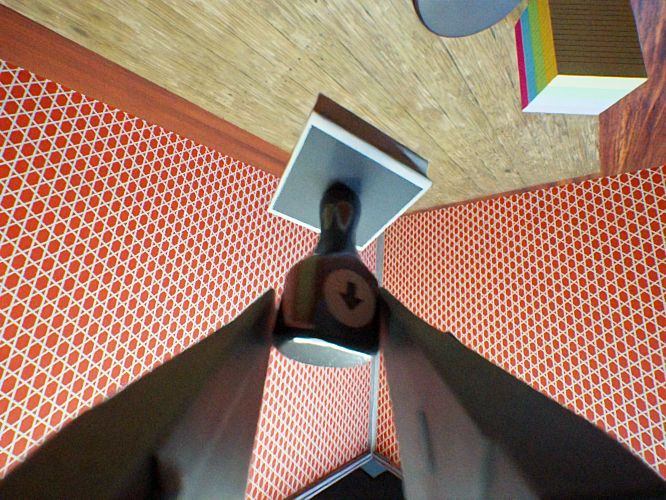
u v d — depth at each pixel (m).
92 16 0.309
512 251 0.690
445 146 0.513
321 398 0.752
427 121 0.445
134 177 0.489
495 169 0.584
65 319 0.408
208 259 0.569
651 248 0.514
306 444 0.700
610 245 0.557
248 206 0.649
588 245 0.583
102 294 0.441
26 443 0.369
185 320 0.526
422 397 0.062
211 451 0.052
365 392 0.889
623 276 0.534
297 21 0.297
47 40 0.349
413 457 0.068
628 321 0.517
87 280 0.430
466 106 0.405
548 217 0.648
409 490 0.071
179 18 0.304
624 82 0.218
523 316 0.644
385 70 0.352
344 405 0.814
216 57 0.352
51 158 0.415
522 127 0.442
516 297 0.663
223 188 0.608
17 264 0.379
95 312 0.433
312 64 0.351
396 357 0.081
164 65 0.372
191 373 0.053
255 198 0.665
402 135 0.489
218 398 0.055
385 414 0.867
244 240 0.633
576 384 0.552
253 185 0.665
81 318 0.421
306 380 0.721
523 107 0.258
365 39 0.311
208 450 0.051
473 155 0.536
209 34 0.320
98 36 0.335
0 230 0.371
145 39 0.334
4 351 0.363
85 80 0.416
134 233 0.481
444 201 0.793
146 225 0.495
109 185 0.462
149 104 0.461
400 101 0.405
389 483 2.246
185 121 0.502
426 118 0.438
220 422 0.056
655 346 0.486
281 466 0.642
